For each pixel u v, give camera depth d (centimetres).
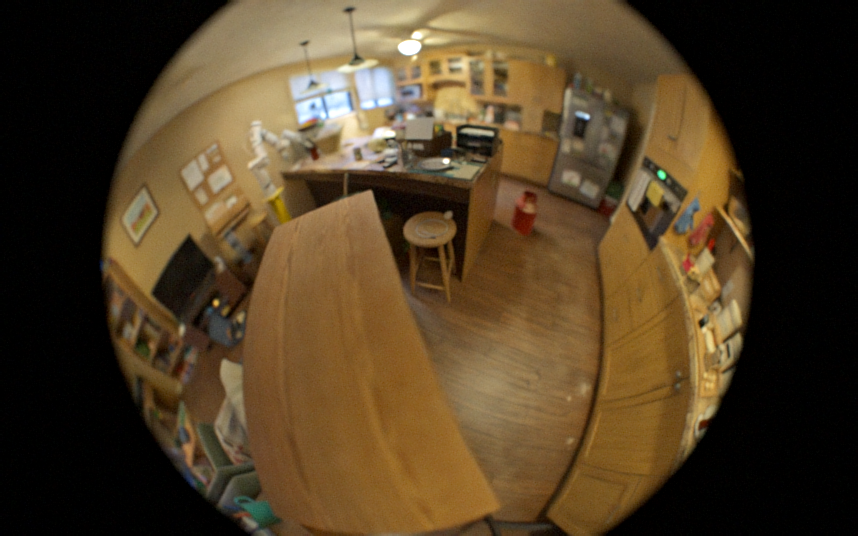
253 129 89.9
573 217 207.5
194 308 86.2
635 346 56.5
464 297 146.6
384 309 37.5
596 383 80.2
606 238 135.9
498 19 66.4
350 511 8.5
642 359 45.4
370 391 26.4
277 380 25.9
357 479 14.4
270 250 55.1
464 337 124.8
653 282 56.3
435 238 103.3
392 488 13.7
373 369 29.2
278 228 64.8
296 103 149.7
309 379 27.1
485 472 58.4
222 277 122.0
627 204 98.7
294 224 64.4
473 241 133.1
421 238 105.0
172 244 64.8
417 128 106.1
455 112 282.9
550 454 56.2
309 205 247.8
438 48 185.9
